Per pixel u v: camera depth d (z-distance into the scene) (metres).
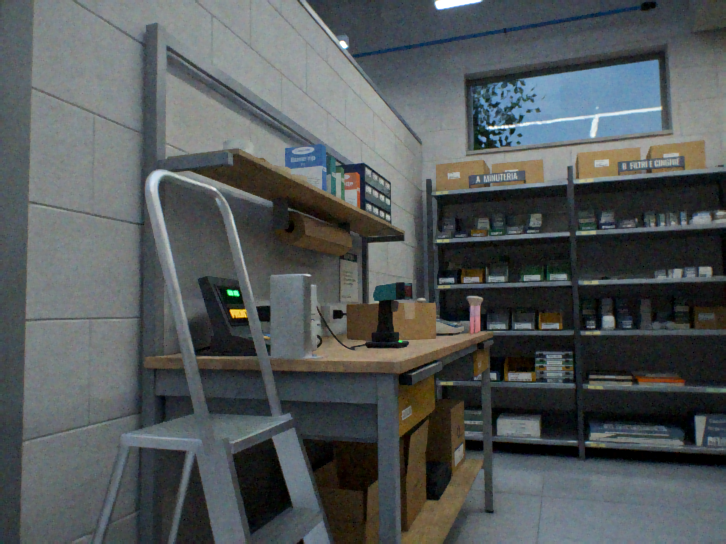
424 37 4.860
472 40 4.722
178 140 1.714
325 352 1.555
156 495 1.482
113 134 1.462
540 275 4.030
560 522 2.723
